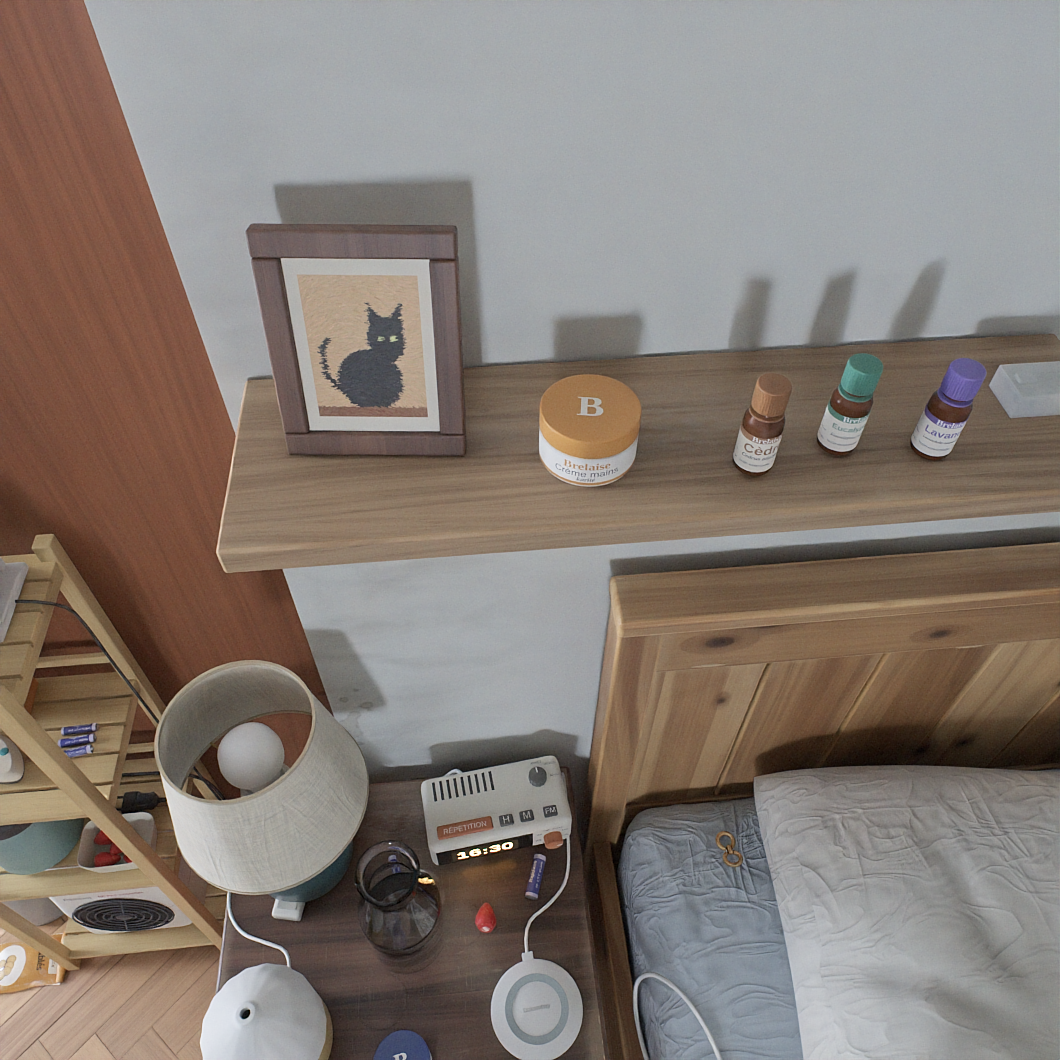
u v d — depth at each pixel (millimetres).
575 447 517
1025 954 879
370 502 536
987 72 499
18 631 899
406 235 470
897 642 884
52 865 1232
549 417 525
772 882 1049
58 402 843
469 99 481
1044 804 970
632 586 793
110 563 1032
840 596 787
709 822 1098
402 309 502
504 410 591
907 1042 811
